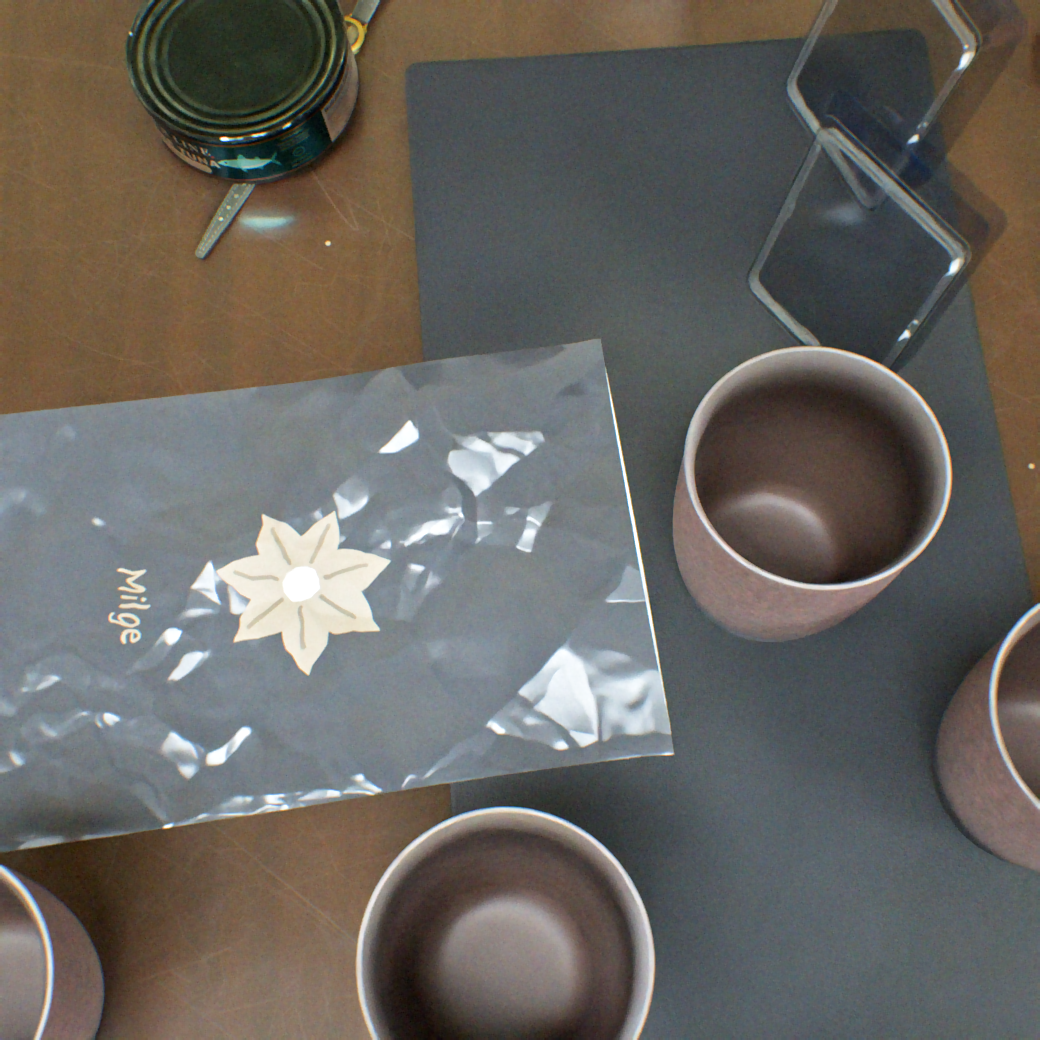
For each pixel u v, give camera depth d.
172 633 0.549
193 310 0.594
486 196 0.608
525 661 0.542
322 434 0.576
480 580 0.552
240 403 0.580
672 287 0.596
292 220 0.609
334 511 0.565
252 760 0.533
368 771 0.531
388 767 0.531
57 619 0.550
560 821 0.424
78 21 0.638
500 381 0.579
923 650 0.547
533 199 0.608
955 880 0.520
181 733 0.537
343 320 0.594
